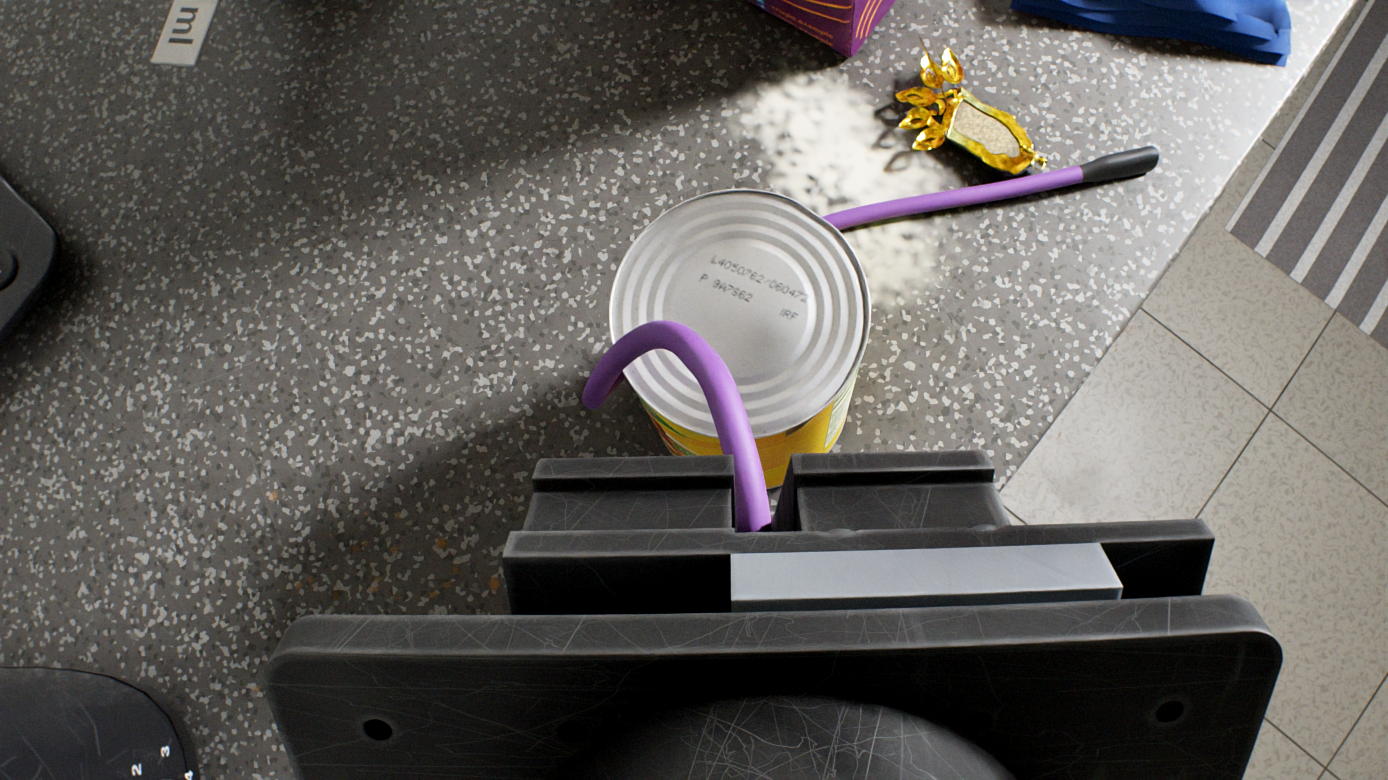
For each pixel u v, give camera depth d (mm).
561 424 398
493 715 98
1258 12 399
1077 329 395
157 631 390
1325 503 1260
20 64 453
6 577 398
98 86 446
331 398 406
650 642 96
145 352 415
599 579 110
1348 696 1207
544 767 102
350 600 388
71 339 419
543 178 421
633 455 394
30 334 421
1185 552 109
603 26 435
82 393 413
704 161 418
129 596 393
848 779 88
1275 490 1268
